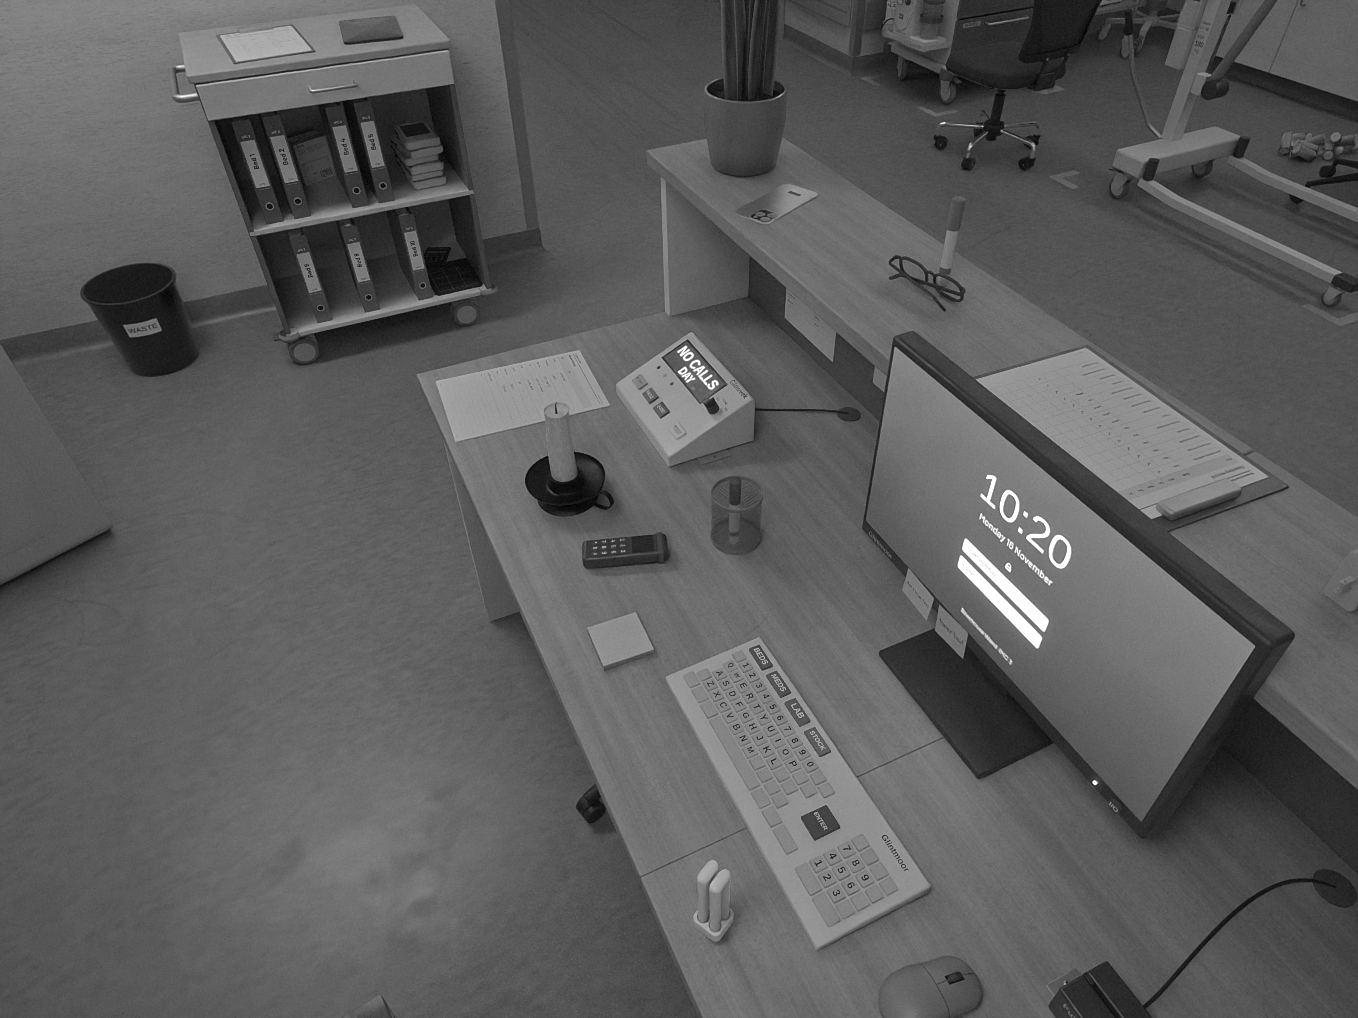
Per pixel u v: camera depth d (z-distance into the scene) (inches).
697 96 205.38
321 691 85.05
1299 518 38.16
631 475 62.06
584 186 169.61
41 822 75.68
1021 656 42.75
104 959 67.48
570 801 76.33
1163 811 37.40
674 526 58.25
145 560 98.16
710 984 37.78
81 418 117.41
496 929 68.60
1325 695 31.59
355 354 127.90
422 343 129.84
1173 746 35.48
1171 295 136.98
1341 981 37.65
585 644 51.18
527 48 233.73
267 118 105.53
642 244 151.86
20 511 91.95
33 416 89.08
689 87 209.97
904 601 53.26
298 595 94.08
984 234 152.83
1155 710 35.78
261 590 94.67
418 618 91.53
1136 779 38.02
